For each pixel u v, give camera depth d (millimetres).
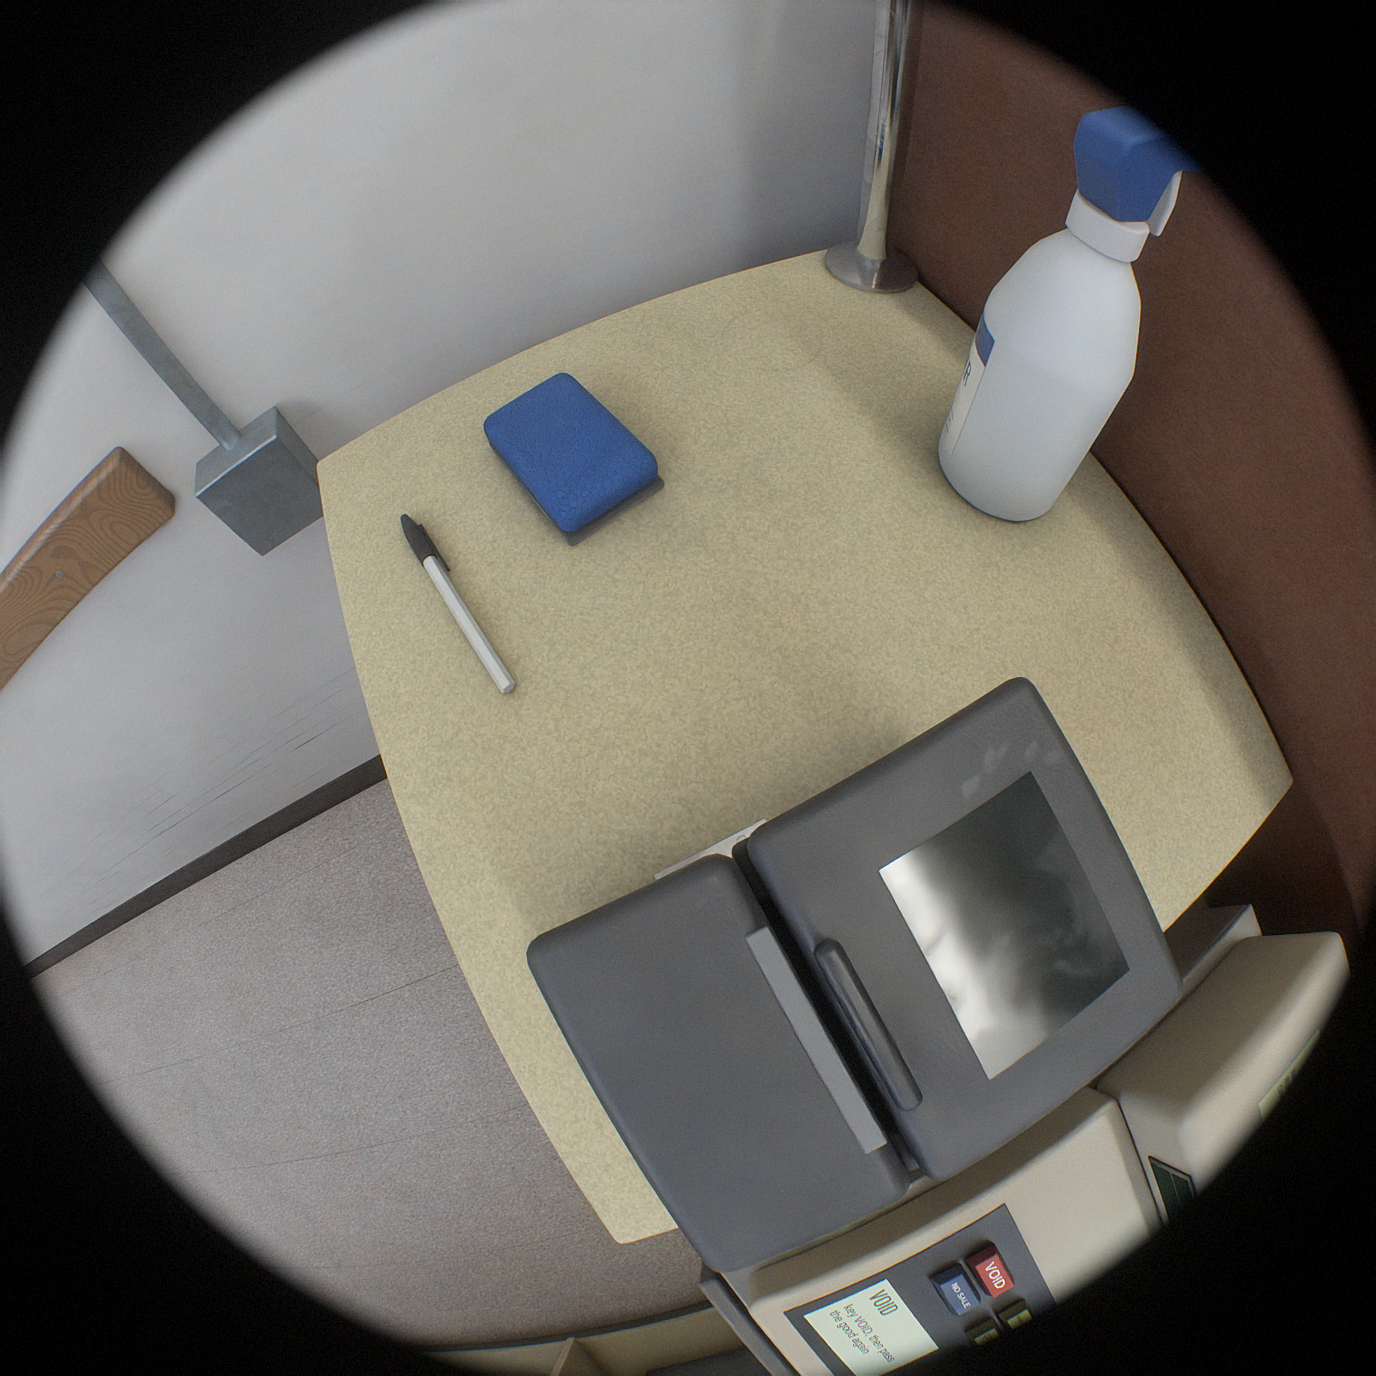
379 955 1101
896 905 176
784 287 438
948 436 342
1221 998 244
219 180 247
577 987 178
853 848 183
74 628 473
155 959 1099
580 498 342
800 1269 237
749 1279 249
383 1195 909
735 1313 244
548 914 299
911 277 431
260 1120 962
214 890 1158
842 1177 150
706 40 316
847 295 432
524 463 354
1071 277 202
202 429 421
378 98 264
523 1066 272
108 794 731
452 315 481
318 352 436
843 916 176
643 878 302
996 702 194
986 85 246
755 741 321
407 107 283
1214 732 297
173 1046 1018
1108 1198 213
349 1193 906
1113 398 242
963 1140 147
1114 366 224
